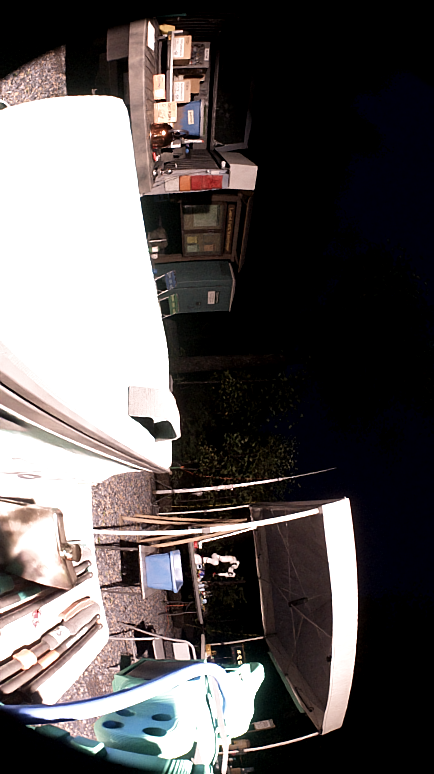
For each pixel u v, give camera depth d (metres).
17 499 0.241
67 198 0.072
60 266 0.079
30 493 0.276
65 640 0.185
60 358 0.082
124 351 0.181
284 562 3.463
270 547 3.863
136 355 0.219
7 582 0.141
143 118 0.582
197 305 6.090
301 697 1.064
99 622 0.305
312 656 1.790
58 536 0.175
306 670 1.633
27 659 0.086
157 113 0.726
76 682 0.507
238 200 3.847
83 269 0.101
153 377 0.288
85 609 0.282
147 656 1.712
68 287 0.086
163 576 1.481
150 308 0.289
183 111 1.090
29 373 0.065
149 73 0.363
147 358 0.267
